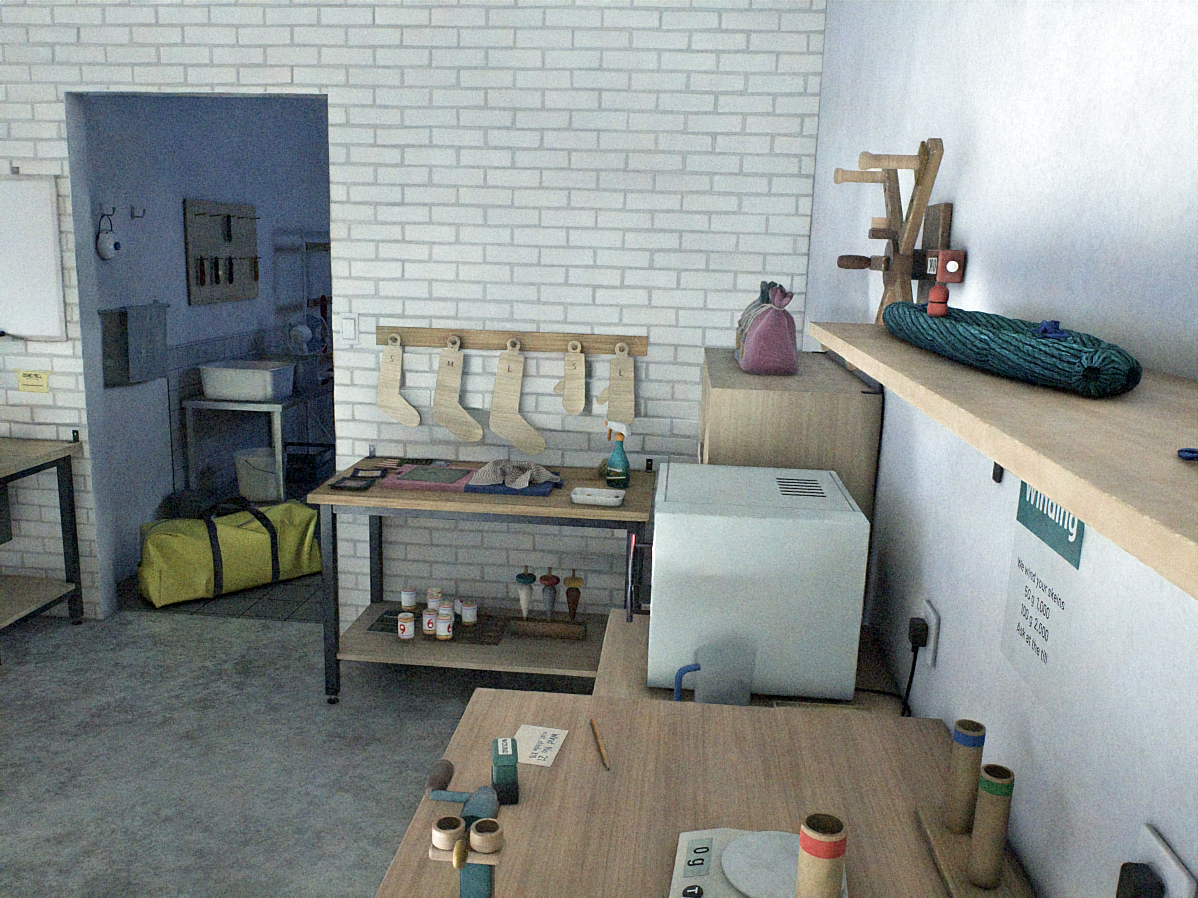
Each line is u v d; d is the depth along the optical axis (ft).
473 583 12.478
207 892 7.686
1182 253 2.739
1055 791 3.441
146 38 11.464
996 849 3.430
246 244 18.009
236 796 9.038
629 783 4.188
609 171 11.309
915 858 3.717
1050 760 3.502
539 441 11.832
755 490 5.971
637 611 5.915
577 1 10.955
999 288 4.349
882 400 6.686
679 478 6.222
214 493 16.018
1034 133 3.986
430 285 11.766
